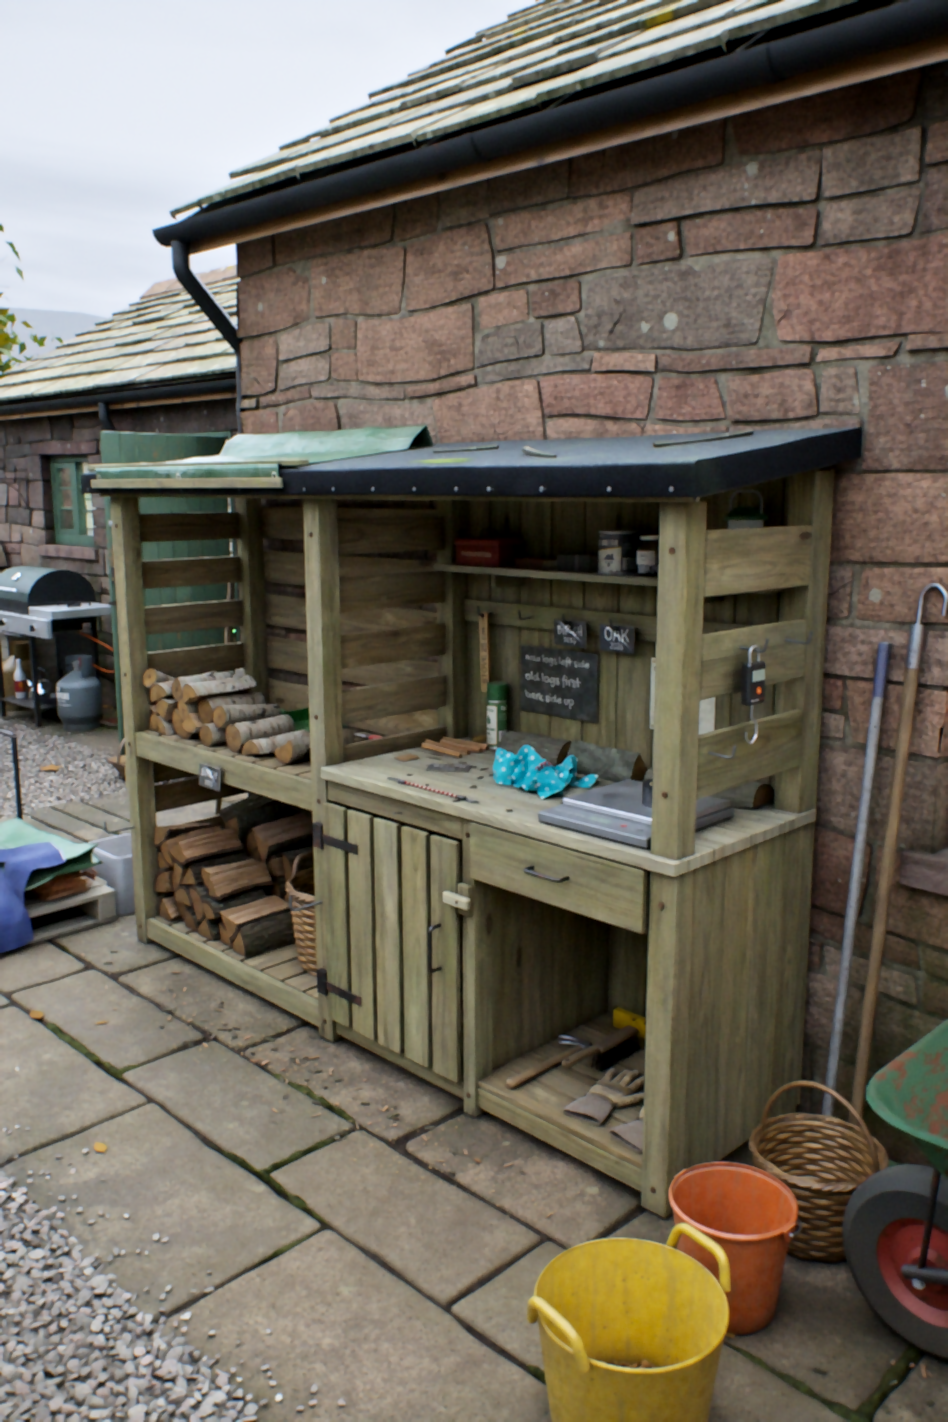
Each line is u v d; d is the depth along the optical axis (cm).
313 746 337.7
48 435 904.8
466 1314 236.6
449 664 366.8
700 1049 267.6
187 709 395.2
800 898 292.0
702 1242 211.6
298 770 355.3
